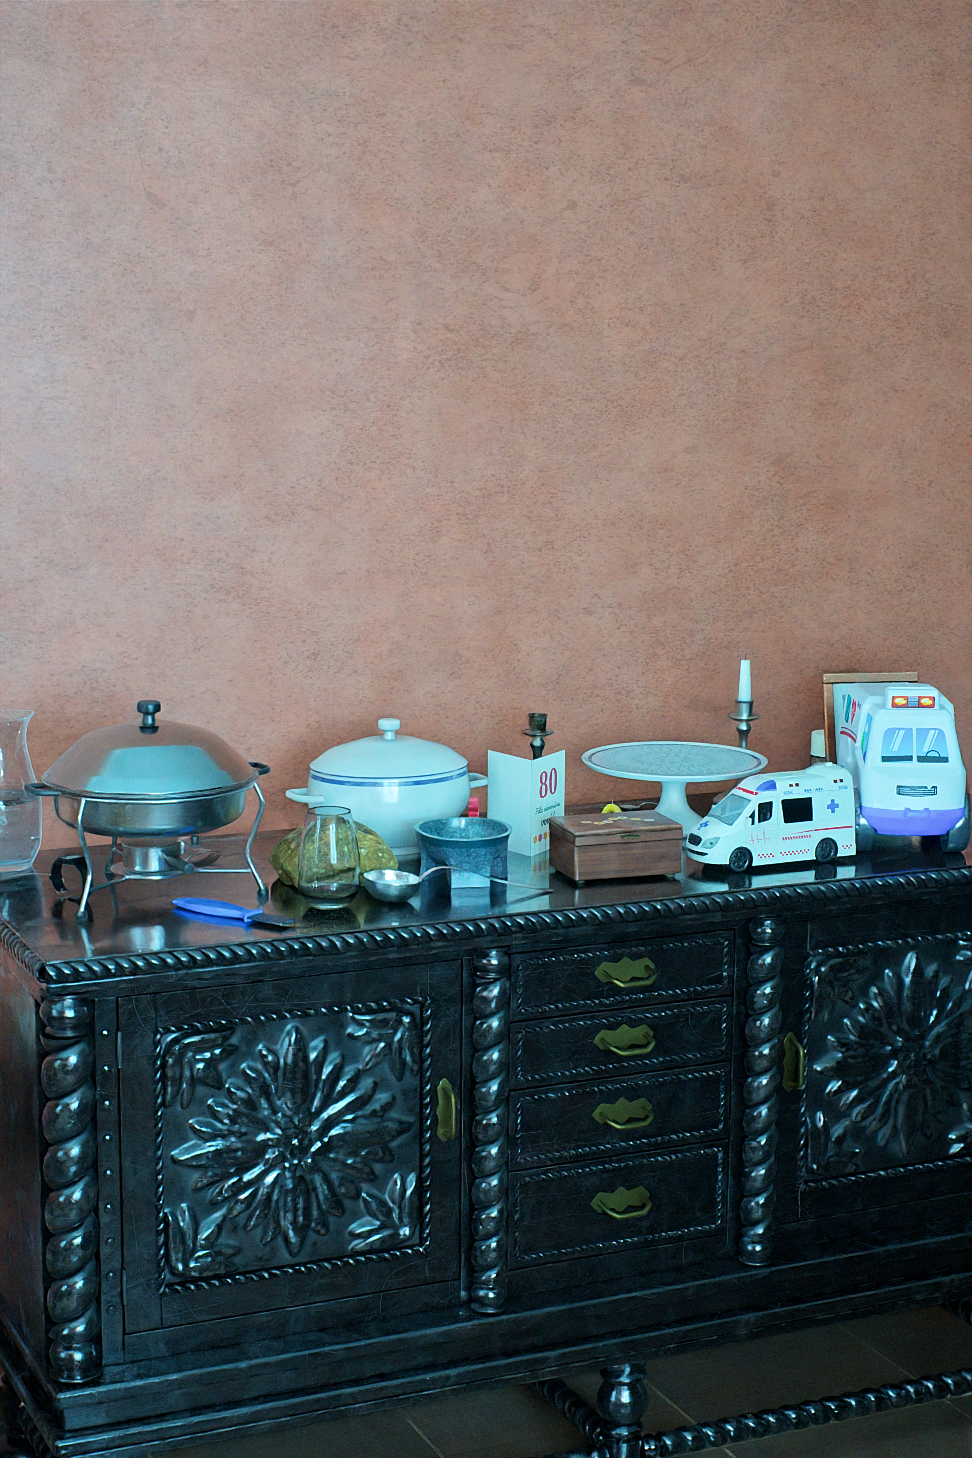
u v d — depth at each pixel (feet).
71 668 12.574
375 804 12.128
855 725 12.684
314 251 12.746
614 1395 11.988
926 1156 12.755
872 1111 12.522
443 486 13.259
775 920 11.930
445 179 12.978
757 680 14.267
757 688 14.276
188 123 12.364
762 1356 13.988
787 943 12.147
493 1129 11.446
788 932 12.139
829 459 14.226
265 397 12.766
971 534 14.718
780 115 13.734
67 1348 10.803
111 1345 11.005
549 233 13.274
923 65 14.061
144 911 11.217
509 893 11.616
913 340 14.331
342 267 12.823
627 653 13.887
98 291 12.315
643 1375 12.011
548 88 13.135
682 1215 12.153
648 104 13.391
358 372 12.954
